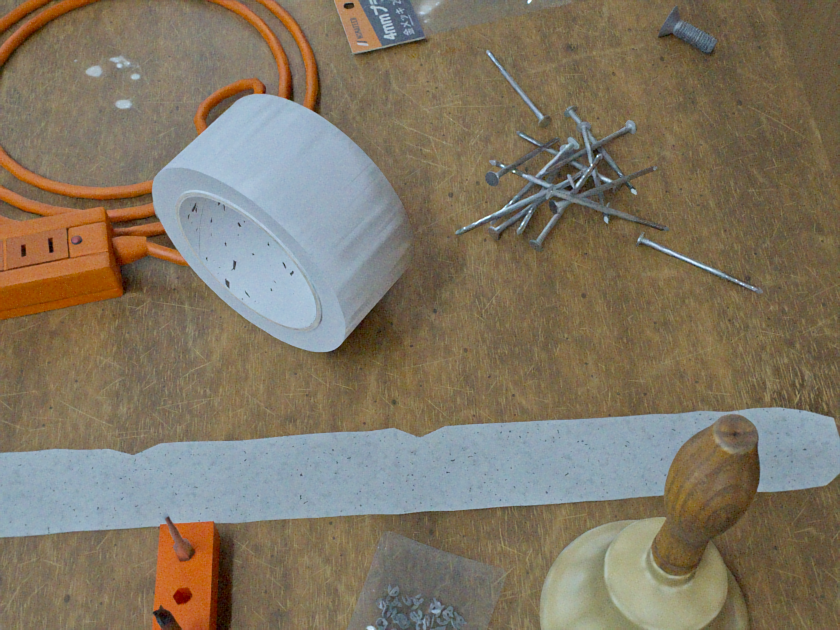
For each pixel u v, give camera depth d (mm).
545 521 462
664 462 475
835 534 457
